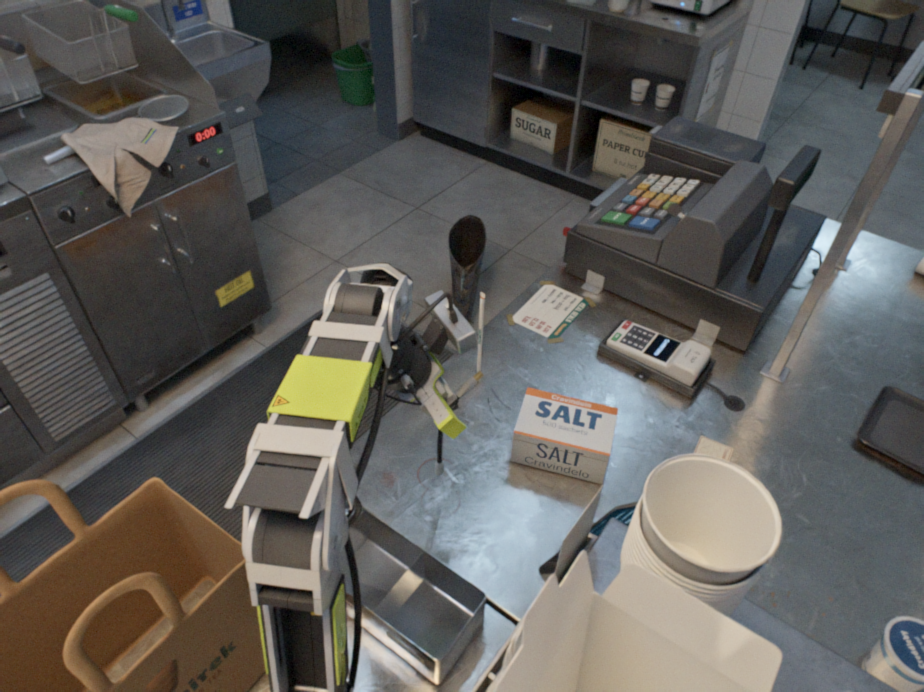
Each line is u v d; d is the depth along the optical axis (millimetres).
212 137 1977
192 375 2422
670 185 1406
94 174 1724
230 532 1966
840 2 4333
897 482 1058
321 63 4453
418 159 3621
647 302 1341
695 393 1180
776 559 957
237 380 2409
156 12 2361
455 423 754
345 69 3907
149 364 2158
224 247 2196
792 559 958
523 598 907
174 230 2012
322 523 509
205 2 2489
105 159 1743
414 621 879
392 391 2386
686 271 1249
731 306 1226
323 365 584
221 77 2299
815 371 1235
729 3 2821
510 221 3199
